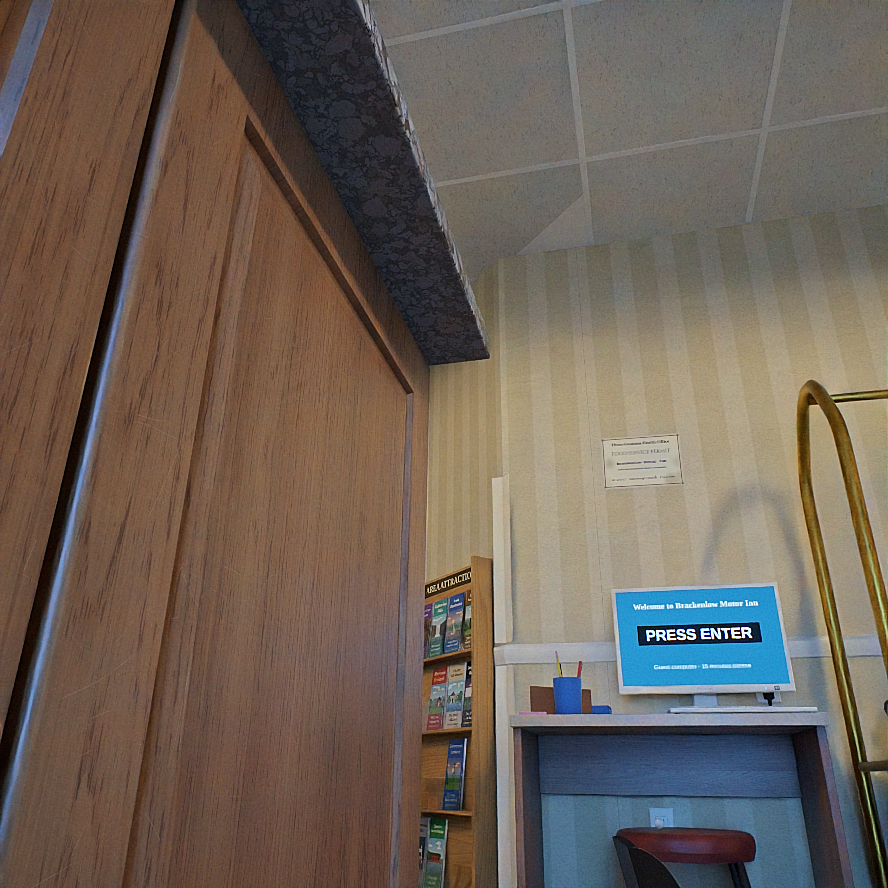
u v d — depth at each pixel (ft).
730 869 6.733
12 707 0.898
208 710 1.253
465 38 7.404
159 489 1.171
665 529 8.462
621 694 7.876
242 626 1.386
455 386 10.766
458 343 2.881
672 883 4.616
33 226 0.959
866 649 7.474
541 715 6.685
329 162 2.041
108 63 1.141
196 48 1.406
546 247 10.313
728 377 9.016
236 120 1.540
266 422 1.556
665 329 9.473
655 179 9.111
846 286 9.130
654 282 9.785
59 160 1.016
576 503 8.829
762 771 7.216
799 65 7.644
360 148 1.994
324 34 1.690
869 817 6.613
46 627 0.935
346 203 2.186
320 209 1.965
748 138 8.515
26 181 0.954
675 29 7.292
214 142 1.441
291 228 1.773
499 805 7.715
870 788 6.698
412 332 2.813
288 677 1.550
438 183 9.193
